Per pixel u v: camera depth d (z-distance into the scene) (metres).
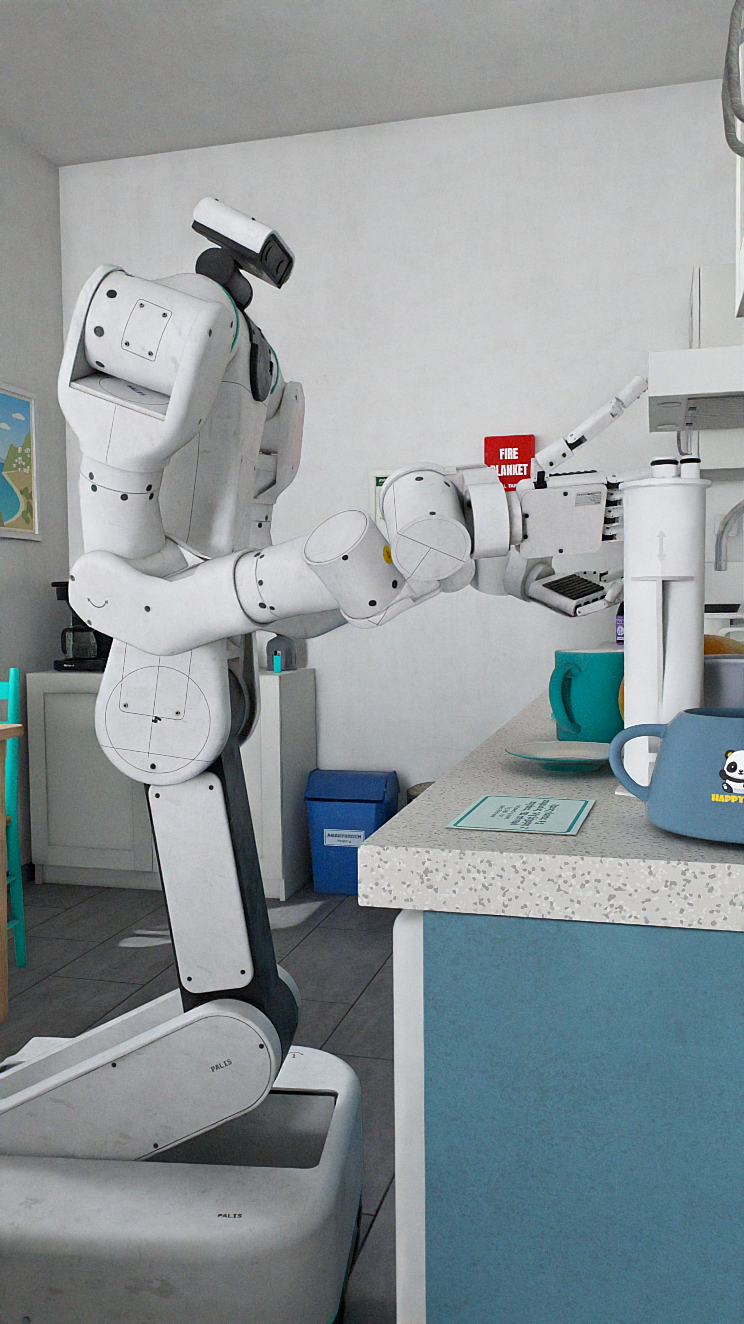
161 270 4.086
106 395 1.050
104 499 1.100
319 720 4.024
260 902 1.347
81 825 3.872
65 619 4.240
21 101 3.627
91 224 4.152
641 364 3.640
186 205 4.043
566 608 1.462
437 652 3.888
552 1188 0.626
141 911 3.585
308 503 3.985
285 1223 1.132
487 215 3.747
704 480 0.774
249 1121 1.454
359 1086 1.474
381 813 3.699
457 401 3.814
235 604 1.067
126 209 4.109
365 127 3.843
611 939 0.608
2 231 3.816
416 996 0.677
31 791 3.910
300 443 1.552
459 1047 0.636
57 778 3.887
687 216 3.572
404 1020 0.681
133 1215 1.146
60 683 3.852
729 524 2.104
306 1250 1.137
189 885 1.279
